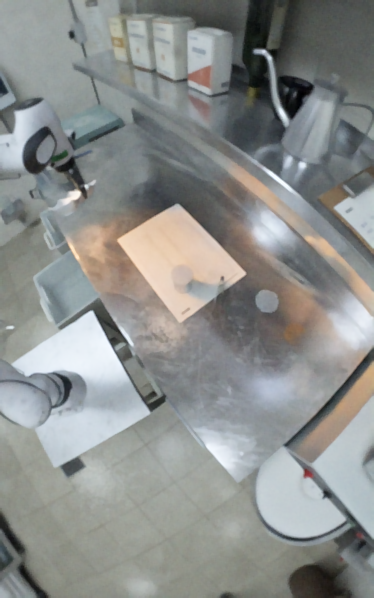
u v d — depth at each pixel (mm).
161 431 1411
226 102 460
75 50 1040
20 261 1861
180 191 967
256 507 749
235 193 909
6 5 544
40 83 1094
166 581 998
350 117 379
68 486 1247
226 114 437
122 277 824
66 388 661
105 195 967
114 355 827
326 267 733
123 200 953
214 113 438
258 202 829
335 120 304
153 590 961
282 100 371
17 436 1349
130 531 1148
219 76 427
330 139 334
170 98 468
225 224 904
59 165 501
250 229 896
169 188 974
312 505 726
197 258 847
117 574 1005
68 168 539
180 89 489
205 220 910
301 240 765
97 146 1109
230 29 410
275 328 759
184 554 1089
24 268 1834
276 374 707
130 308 784
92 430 731
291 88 336
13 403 408
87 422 740
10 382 436
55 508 1175
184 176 1002
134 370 1551
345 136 418
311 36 300
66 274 1201
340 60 300
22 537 1050
